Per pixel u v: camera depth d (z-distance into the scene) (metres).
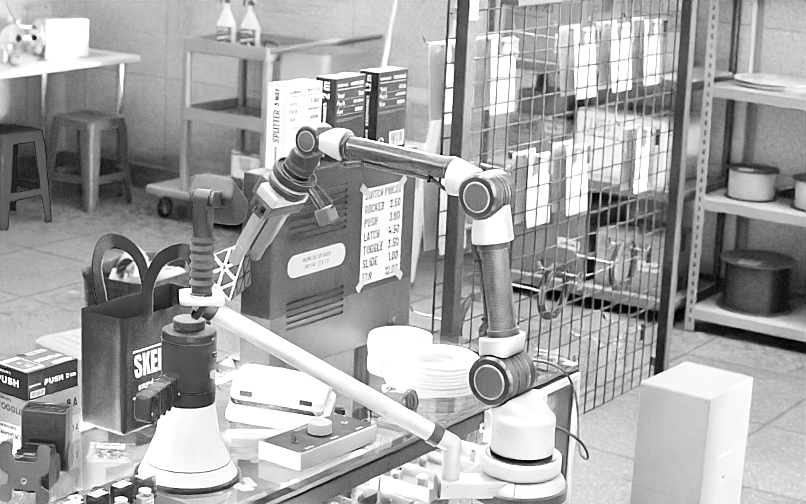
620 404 6.097
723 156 7.354
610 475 5.403
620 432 5.805
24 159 9.362
